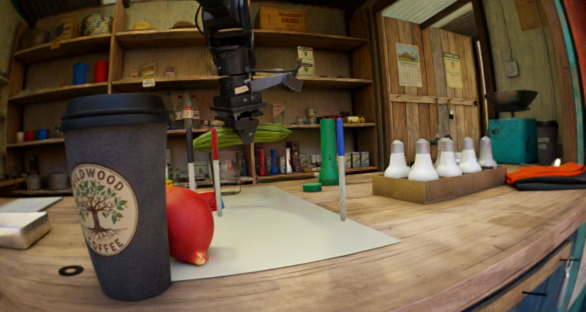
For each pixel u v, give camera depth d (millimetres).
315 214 476
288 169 2174
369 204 531
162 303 197
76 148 171
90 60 1877
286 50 2433
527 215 346
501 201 449
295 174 2131
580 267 634
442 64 3054
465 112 3188
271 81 559
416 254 280
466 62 3205
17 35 1325
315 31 2520
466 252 265
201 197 300
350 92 2645
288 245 333
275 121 2323
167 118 216
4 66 1250
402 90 2852
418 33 2932
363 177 920
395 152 592
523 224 314
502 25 1220
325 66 2558
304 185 708
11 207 447
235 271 262
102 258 184
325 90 2561
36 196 1720
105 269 186
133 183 190
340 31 2604
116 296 190
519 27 1124
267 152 2398
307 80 2184
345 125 2260
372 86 2345
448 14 2578
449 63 3090
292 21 2138
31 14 1488
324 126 793
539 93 1086
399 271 246
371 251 302
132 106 186
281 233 381
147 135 197
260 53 2358
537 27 1022
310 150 2524
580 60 537
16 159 1538
